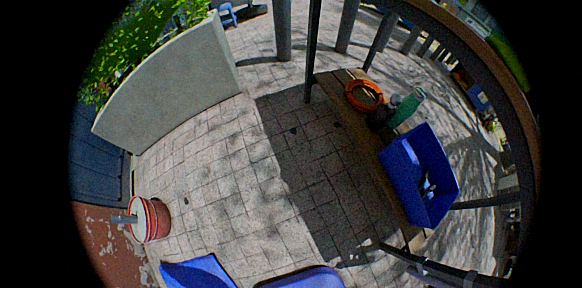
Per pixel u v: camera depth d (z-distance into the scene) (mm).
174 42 264
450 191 367
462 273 108
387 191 437
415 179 452
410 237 382
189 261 442
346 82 591
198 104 656
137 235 290
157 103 446
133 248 301
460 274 111
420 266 257
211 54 437
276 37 686
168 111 543
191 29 268
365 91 580
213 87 619
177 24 269
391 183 447
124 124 337
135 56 213
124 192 432
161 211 456
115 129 291
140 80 269
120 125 313
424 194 410
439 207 351
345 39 834
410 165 470
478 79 58
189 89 530
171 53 297
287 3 442
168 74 371
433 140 404
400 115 431
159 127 577
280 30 623
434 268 201
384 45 972
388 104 389
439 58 1393
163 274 365
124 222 223
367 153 479
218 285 415
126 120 335
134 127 415
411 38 899
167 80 392
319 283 395
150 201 418
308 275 436
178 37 259
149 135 555
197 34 305
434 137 394
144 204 356
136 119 395
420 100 332
